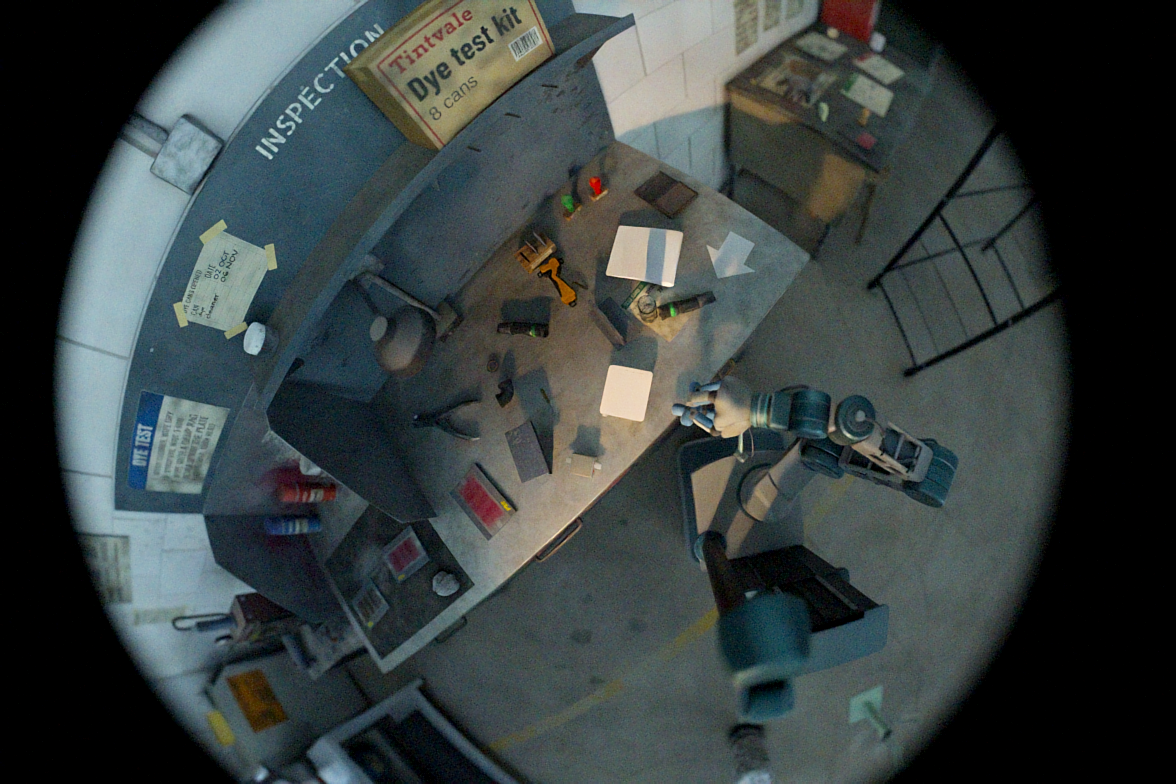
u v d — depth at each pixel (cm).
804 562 64.0
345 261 50.3
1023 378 89.9
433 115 43.4
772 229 74.1
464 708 157.4
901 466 39.5
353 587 91.1
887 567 109.9
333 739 93.3
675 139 115.0
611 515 159.4
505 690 153.8
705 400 58.7
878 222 139.6
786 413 51.1
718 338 73.9
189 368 48.6
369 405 101.0
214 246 40.7
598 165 93.5
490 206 84.3
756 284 73.2
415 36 31.5
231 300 49.8
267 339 53.0
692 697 125.9
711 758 111.3
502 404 83.4
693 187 82.8
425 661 171.4
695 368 74.3
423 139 48.4
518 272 93.5
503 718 149.7
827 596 45.5
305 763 89.5
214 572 87.1
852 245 143.9
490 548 80.4
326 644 105.9
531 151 79.1
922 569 101.4
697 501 87.7
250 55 24.7
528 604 161.7
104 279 24.5
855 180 92.4
